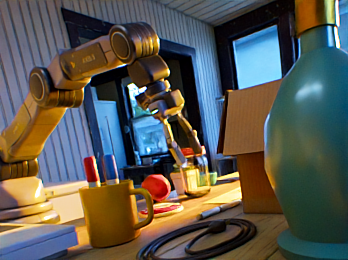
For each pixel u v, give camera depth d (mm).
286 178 308
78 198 1995
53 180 2510
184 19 3903
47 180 2475
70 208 1952
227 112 539
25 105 730
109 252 459
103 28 2945
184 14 3909
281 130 305
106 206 475
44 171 2461
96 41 539
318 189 291
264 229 461
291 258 328
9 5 2362
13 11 2379
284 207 337
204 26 4230
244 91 528
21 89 2375
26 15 2446
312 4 312
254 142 491
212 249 389
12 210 857
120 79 5694
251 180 557
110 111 5677
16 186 883
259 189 551
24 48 2414
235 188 914
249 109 513
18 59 2376
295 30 340
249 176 558
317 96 288
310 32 319
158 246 443
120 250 461
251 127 502
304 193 301
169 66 5024
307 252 312
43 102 665
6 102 2294
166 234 491
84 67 586
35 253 413
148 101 609
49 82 648
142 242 485
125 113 5772
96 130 2811
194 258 367
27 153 839
